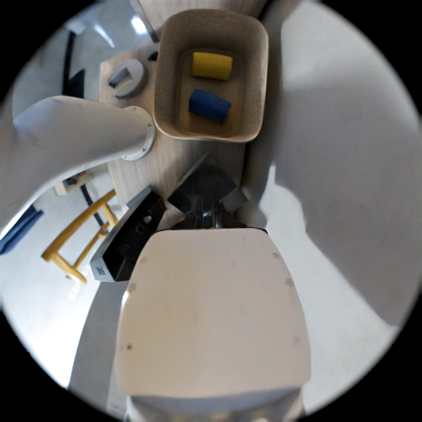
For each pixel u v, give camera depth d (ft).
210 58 0.272
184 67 0.363
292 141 0.314
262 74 0.250
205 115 0.500
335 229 0.169
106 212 2.595
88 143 0.204
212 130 0.623
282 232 0.404
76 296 1.723
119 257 0.342
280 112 0.335
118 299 1.000
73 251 2.340
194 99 0.413
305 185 0.284
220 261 0.173
